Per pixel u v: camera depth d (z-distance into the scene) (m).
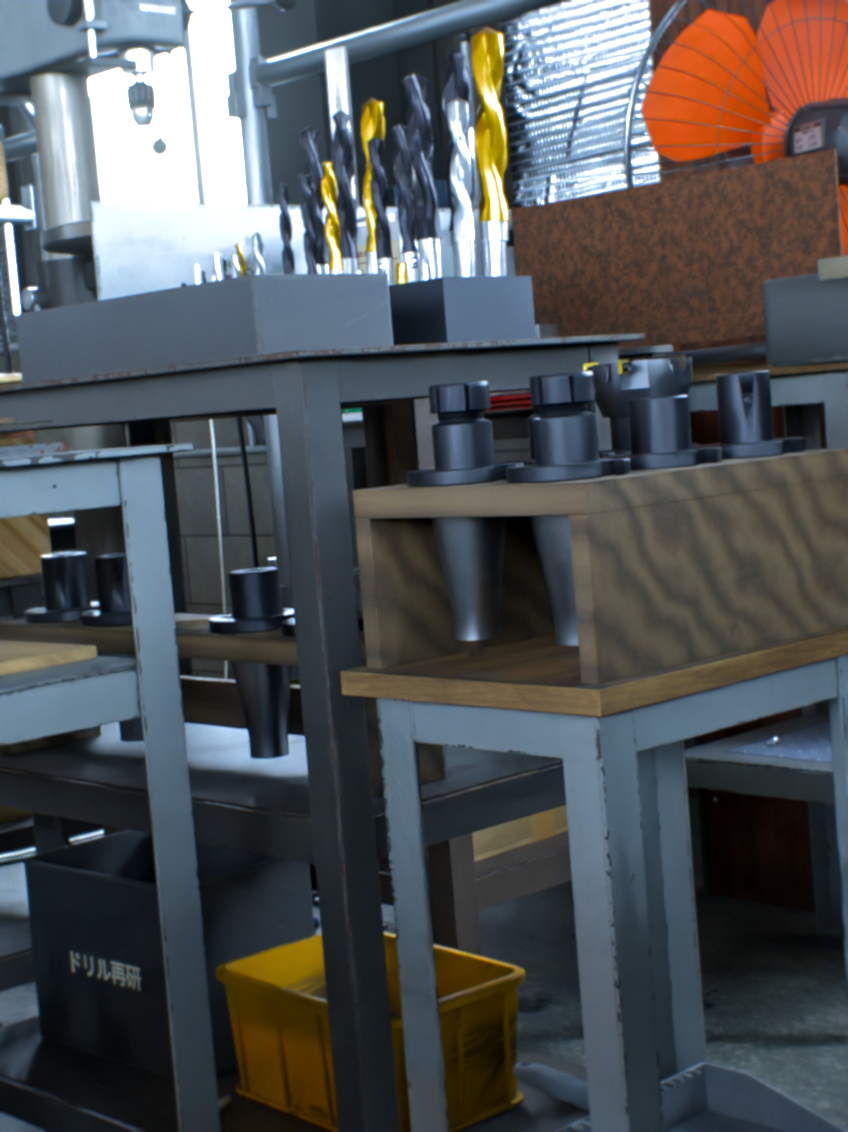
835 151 2.334
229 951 2.165
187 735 2.251
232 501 5.276
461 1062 1.922
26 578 2.487
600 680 1.446
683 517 1.513
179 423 5.415
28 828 3.446
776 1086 2.436
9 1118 2.544
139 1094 2.118
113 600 2.089
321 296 1.818
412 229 2.035
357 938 1.711
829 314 1.838
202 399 1.780
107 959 2.219
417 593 1.656
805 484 1.625
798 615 1.619
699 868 3.559
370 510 1.614
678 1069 1.916
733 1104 1.799
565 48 4.200
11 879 3.921
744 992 2.819
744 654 1.544
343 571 1.697
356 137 4.481
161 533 1.630
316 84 4.254
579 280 2.659
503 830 2.499
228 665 5.379
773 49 2.746
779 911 3.231
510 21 4.310
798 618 1.619
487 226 1.996
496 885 2.406
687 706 1.532
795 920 3.171
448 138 4.641
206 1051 1.667
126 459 1.605
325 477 1.682
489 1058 1.953
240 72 3.273
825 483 1.645
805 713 3.055
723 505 1.548
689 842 1.872
